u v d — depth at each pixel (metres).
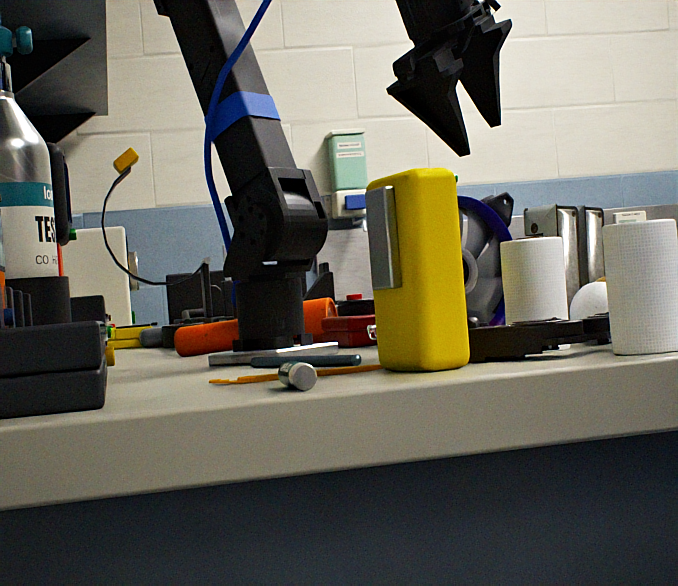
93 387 0.635
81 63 2.480
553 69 3.446
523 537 0.648
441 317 0.691
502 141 3.409
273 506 0.622
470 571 0.641
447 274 0.694
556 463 0.653
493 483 0.645
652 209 3.472
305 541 0.624
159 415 0.592
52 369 0.631
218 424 0.597
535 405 0.630
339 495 0.629
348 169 3.234
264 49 3.283
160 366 1.125
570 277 0.889
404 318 0.703
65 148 3.170
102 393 0.637
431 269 0.689
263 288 1.007
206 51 1.039
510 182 3.413
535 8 3.439
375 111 3.339
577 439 0.634
